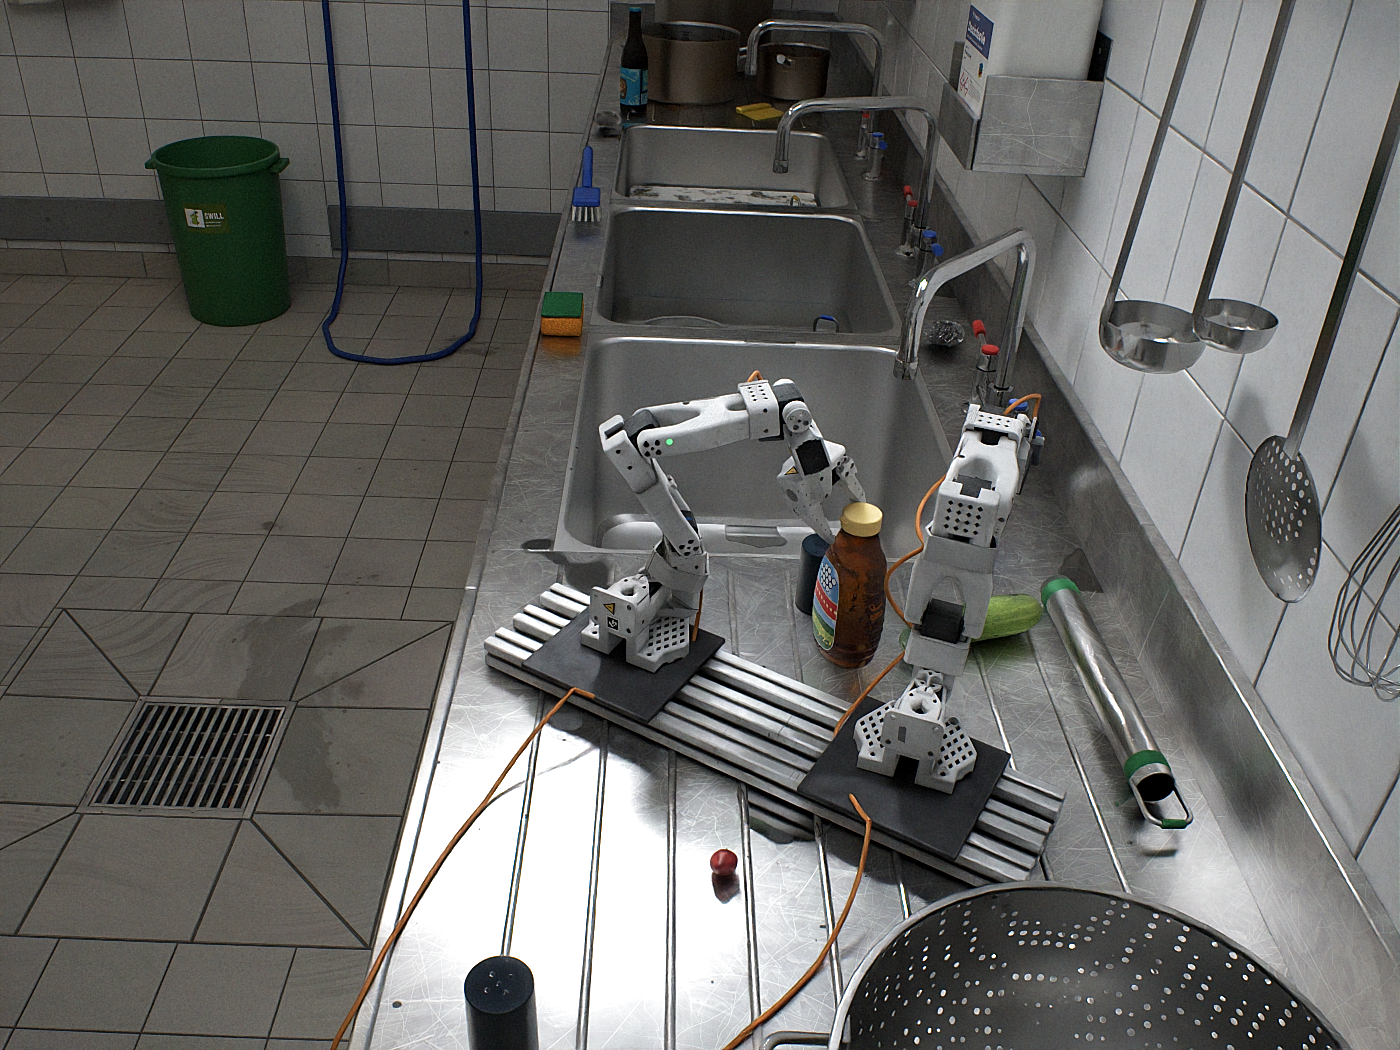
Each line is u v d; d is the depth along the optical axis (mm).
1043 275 1695
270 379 3703
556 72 3975
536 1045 840
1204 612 1146
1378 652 875
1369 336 899
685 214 2471
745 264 2532
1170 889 1009
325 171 4146
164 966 1923
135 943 1957
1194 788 1113
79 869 2082
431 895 970
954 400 1776
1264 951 958
